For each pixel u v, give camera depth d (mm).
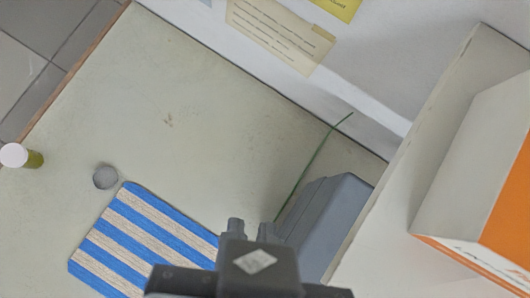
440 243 256
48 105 719
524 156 216
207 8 607
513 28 309
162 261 688
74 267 677
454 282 283
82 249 682
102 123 721
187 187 714
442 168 290
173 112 733
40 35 1533
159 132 726
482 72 309
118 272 680
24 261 677
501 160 226
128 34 750
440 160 296
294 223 594
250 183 723
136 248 688
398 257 283
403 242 285
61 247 684
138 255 687
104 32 747
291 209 705
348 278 278
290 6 466
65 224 690
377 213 287
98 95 729
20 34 1528
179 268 188
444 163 291
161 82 740
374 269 281
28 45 1524
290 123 745
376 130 650
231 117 739
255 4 508
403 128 584
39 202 693
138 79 738
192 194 713
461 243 225
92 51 741
